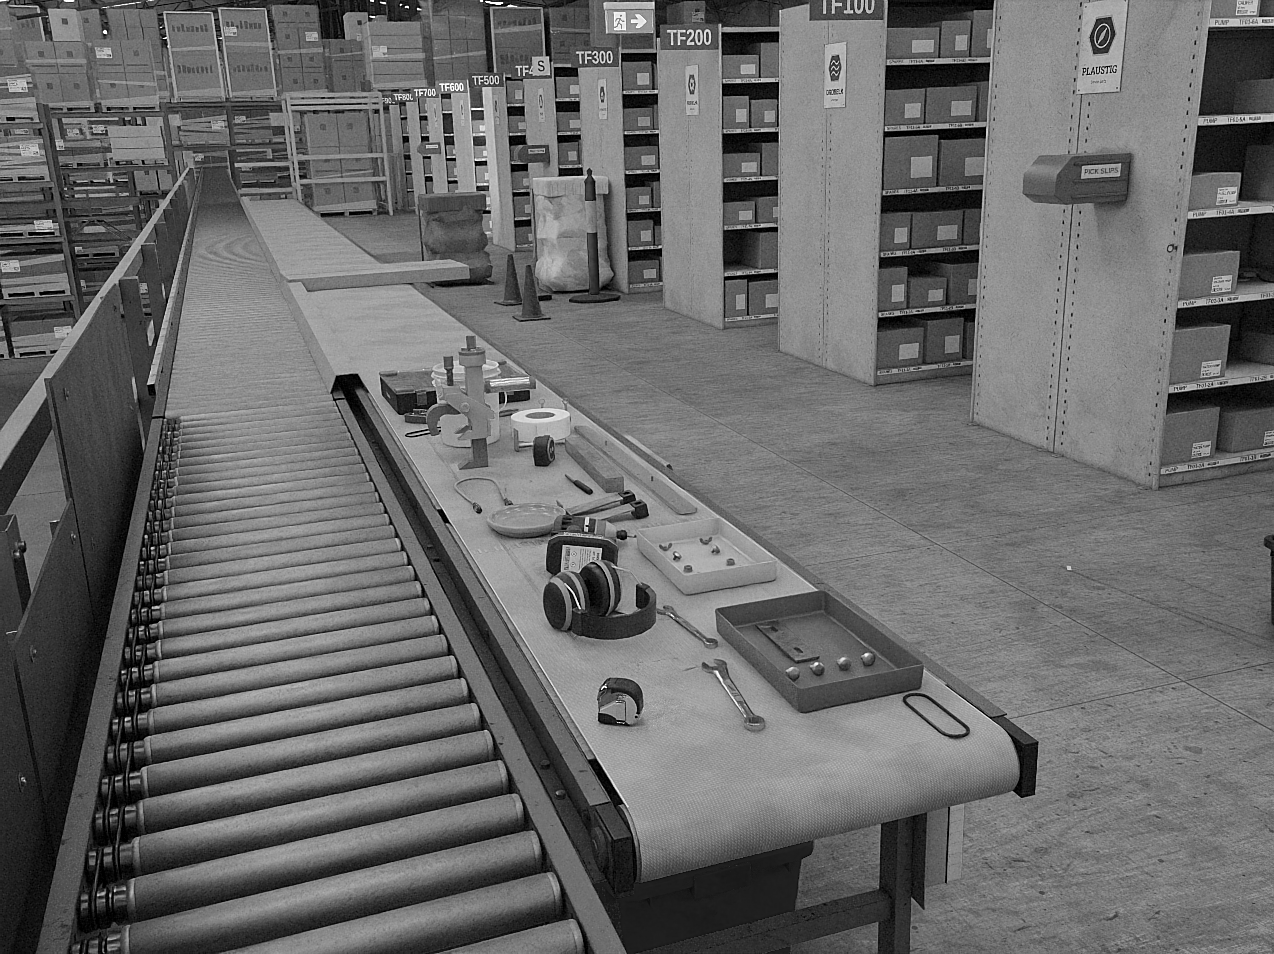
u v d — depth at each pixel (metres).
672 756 1.505
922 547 4.334
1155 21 4.601
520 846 1.344
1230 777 2.803
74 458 2.099
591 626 1.809
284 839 1.416
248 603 2.101
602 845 1.376
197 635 1.936
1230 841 2.563
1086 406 5.228
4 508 2.113
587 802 1.424
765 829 1.415
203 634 1.939
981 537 4.418
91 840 1.418
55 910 1.274
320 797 1.455
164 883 1.303
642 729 1.575
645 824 1.378
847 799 1.450
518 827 1.424
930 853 1.879
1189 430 4.928
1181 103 4.526
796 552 4.325
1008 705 3.164
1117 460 5.085
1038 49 5.248
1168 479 4.932
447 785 1.479
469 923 1.237
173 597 2.139
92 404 2.423
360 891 1.284
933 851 1.880
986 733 1.541
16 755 1.372
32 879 1.375
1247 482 4.960
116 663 1.862
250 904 1.258
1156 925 2.308
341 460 2.955
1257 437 5.089
